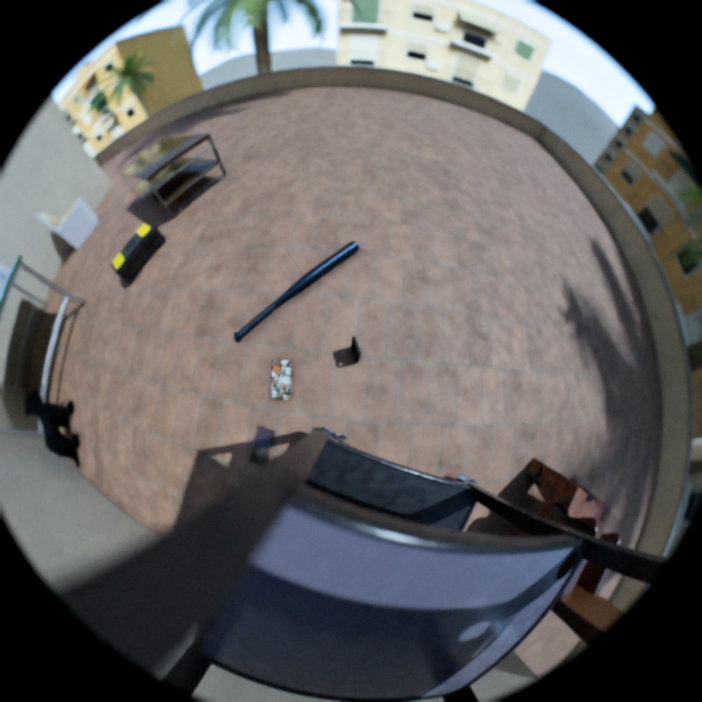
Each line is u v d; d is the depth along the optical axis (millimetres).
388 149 1504
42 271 900
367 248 1107
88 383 824
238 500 137
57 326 736
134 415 802
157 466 736
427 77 2208
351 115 1850
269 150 1501
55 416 556
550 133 2142
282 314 984
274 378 878
